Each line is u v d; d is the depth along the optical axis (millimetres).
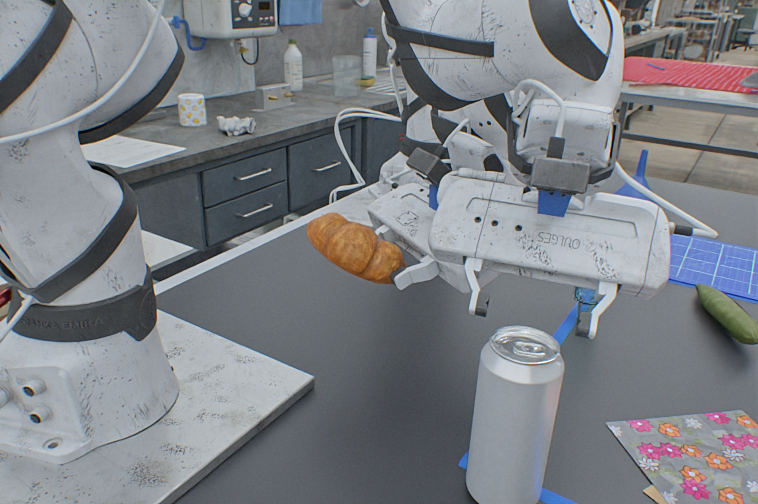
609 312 854
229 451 575
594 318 498
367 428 620
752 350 774
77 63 457
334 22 2872
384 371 711
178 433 584
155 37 526
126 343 562
